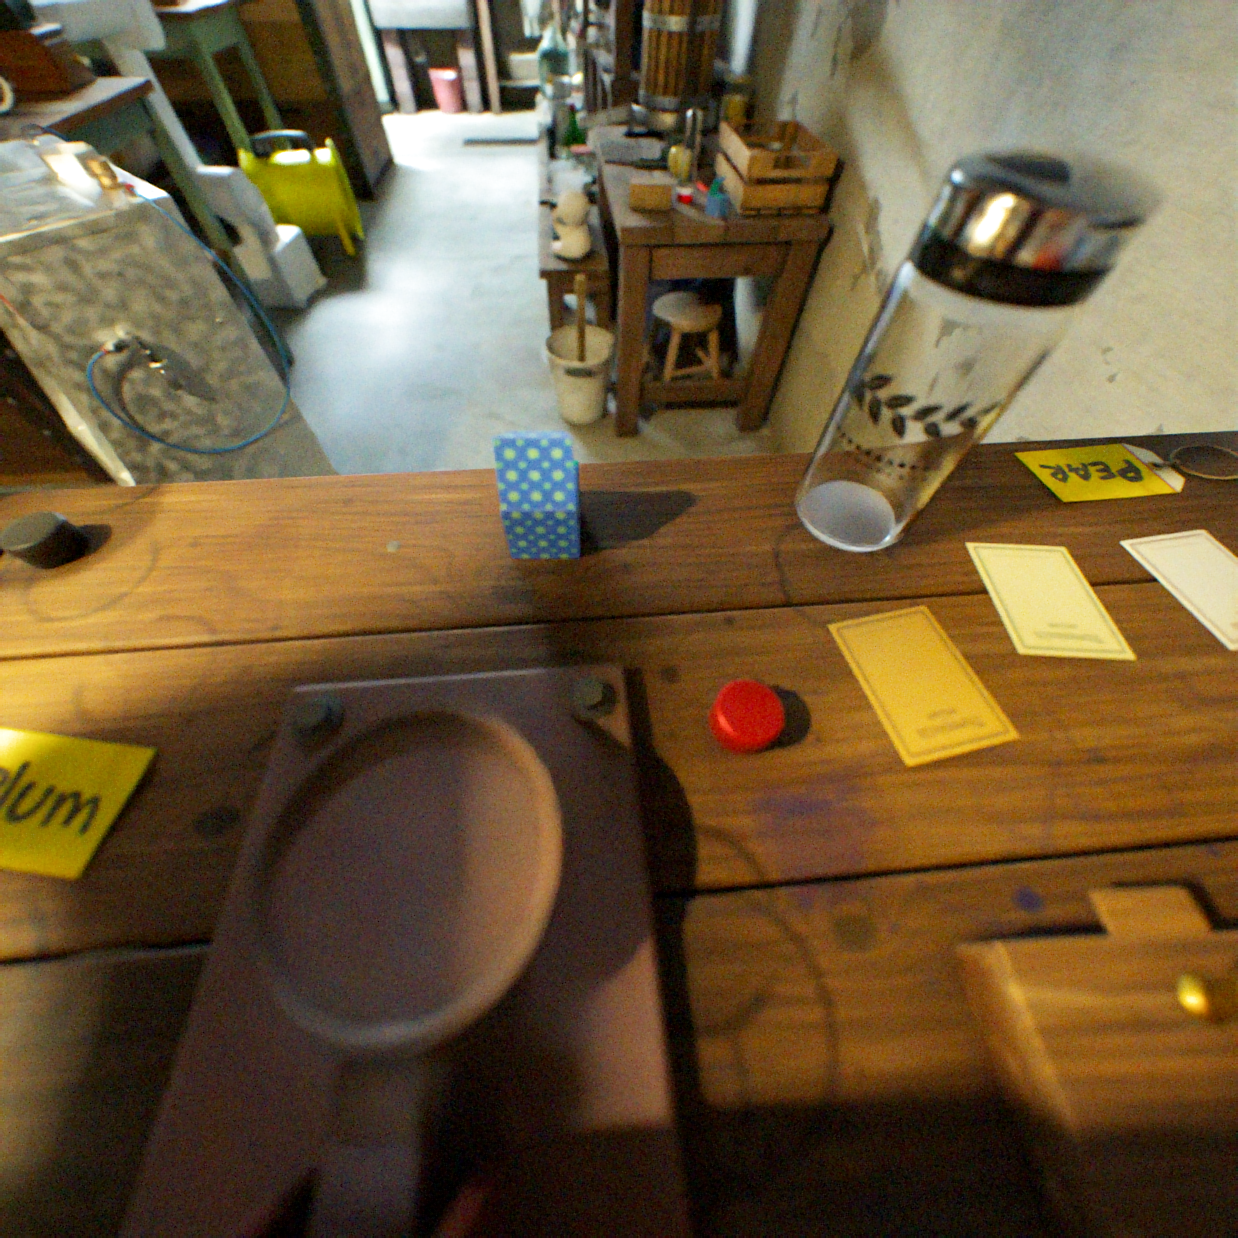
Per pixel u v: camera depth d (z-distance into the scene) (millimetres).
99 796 191
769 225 1158
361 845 143
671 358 1600
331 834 145
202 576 255
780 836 186
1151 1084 127
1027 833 187
